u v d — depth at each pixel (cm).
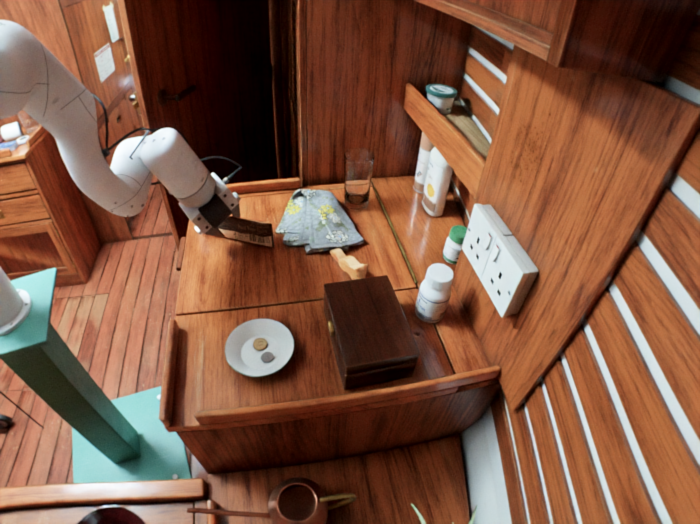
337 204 86.2
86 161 49.0
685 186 26.2
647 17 23.3
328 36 74.6
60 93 43.4
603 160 33.6
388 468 68.0
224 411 50.9
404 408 59.1
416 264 77.6
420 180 94.2
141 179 57.9
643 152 28.6
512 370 54.4
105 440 100.7
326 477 66.5
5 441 112.3
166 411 50.4
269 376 58.5
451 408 63.2
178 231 105.4
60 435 116.8
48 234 148.5
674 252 26.9
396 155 97.6
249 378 58.0
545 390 48.5
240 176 142.0
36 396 126.4
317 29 73.2
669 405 26.5
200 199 65.4
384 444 68.9
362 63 79.9
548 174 42.6
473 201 82.8
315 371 59.5
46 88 41.7
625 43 24.5
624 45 24.6
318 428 58.4
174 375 56.7
